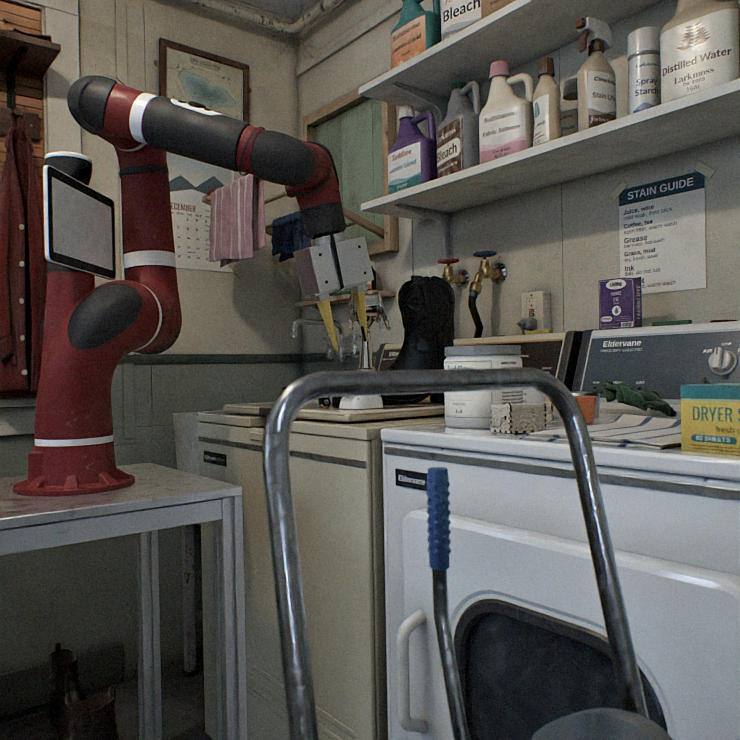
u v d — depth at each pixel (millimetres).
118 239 2274
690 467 741
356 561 1207
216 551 1230
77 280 1238
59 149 2144
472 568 960
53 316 1230
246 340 2563
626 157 1538
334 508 1257
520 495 933
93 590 2217
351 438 1211
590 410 1174
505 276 1890
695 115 1286
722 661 691
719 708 694
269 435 537
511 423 1006
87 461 1218
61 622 2157
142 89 2327
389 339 2293
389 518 1154
